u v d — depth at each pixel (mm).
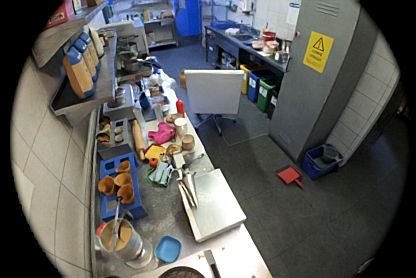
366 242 1464
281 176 2064
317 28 1374
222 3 4126
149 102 1583
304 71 1655
